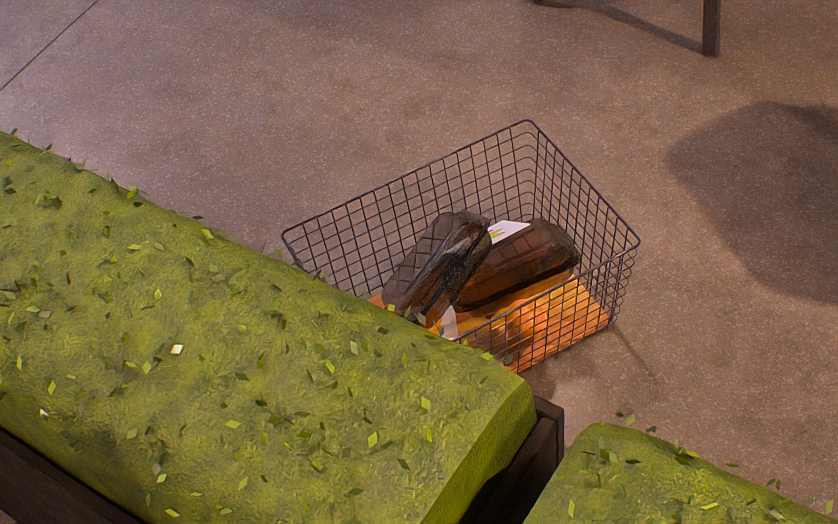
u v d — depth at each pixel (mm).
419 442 1116
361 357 1185
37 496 1440
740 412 1828
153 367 1187
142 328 1223
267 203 2209
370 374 1171
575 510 1050
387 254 2103
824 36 2370
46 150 1482
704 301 1971
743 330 1926
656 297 1987
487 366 1179
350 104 2359
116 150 2346
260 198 2219
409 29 2491
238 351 1195
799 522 1028
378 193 2198
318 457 1113
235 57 2491
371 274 2077
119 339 1221
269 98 2395
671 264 2028
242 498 1106
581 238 1951
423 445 1114
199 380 1172
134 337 1219
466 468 1134
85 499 1271
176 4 2638
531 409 1255
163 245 1297
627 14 2461
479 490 1202
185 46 2535
